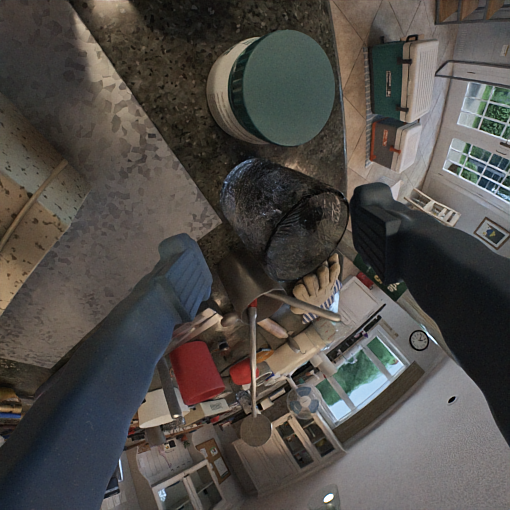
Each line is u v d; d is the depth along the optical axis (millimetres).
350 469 1509
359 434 2259
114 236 142
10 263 57
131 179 123
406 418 1743
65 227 68
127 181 122
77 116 76
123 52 68
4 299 61
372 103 1149
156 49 76
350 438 2281
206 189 165
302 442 2286
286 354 624
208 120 126
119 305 57
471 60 1009
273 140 105
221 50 94
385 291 159
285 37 65
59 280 130
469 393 1143
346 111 1143
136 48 70
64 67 55
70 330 166
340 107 169
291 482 1914
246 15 81
